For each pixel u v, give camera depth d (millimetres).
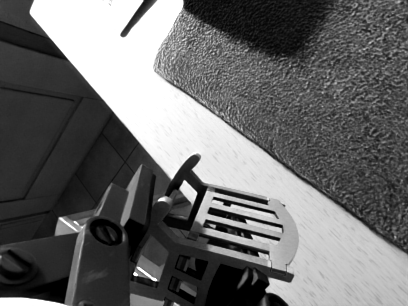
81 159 1574
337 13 210
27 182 1419
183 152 284
